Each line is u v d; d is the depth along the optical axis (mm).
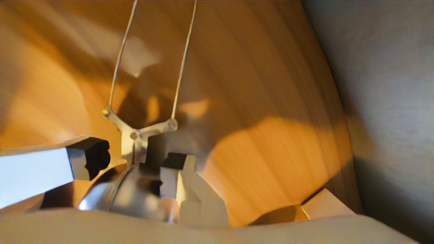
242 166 91
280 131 86
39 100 66
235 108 79
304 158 95
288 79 76
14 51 59
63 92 66
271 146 89
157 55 67
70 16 56
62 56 61
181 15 61
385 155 75
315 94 80
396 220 105
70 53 60
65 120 71
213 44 68
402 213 95
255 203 103
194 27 64
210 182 93
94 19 57
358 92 68
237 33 67
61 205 90
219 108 78
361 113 74
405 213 93
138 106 74
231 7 62
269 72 74
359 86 65
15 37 58
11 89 64
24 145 73
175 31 64
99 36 59
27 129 71
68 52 60
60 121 71
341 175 107
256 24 65
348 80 70
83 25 57
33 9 55
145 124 77
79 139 51
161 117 77
